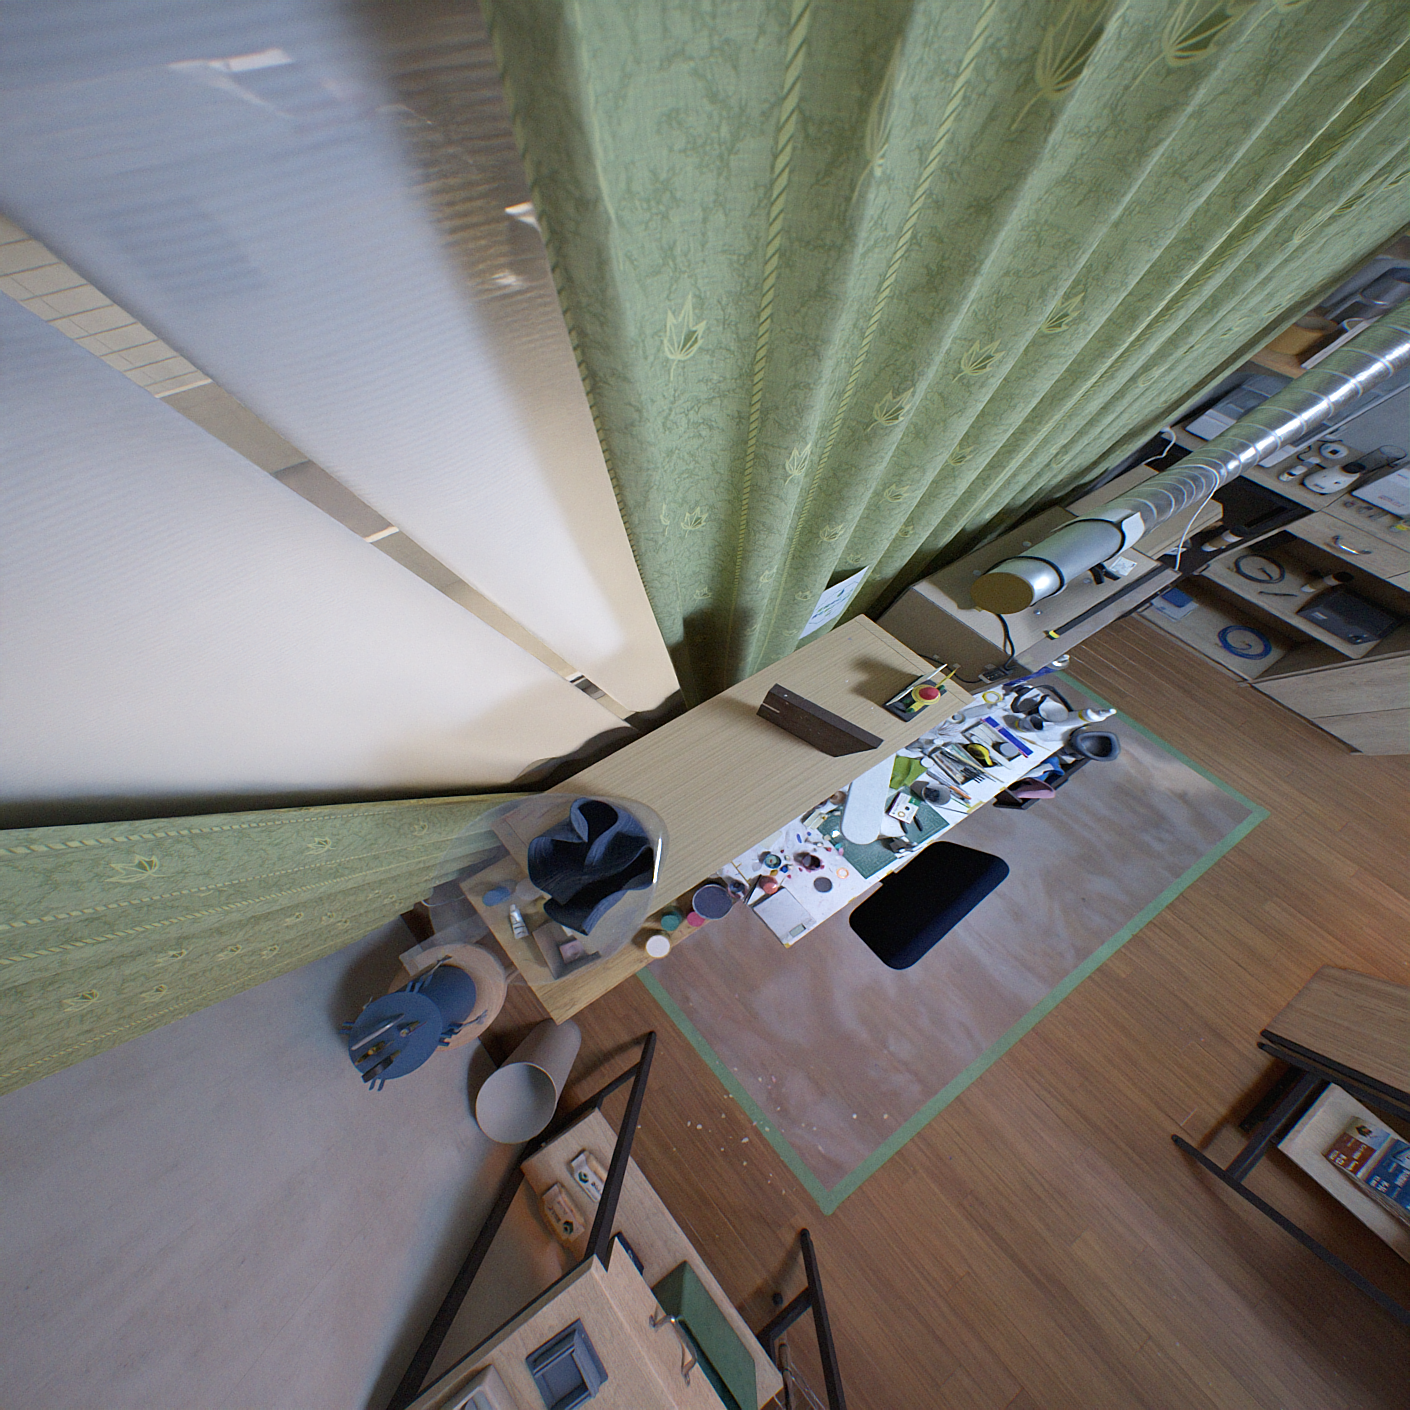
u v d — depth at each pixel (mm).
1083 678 1922
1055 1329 1159
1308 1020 1373
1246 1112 1336
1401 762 1771
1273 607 1630
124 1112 733
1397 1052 1200
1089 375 459
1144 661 1955
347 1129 943
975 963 1492
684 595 509
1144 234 302
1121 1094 1353
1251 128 250
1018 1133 1317
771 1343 1041
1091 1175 1279
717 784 345
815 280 193
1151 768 1761
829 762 352
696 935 1526
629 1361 666
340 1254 796
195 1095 810
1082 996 1455
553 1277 1025
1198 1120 1328
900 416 317
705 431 285
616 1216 1080
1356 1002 1348
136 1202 676
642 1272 1032
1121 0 150
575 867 293
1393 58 297
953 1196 1262
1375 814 1689
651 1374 661
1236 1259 1211
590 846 304
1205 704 1872
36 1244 592
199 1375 609
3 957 335
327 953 1058
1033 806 1702
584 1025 1423
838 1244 1223
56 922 309
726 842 328
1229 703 1874
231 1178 767
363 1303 773
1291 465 1392
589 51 123
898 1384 1122
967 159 197
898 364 285
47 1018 469
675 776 348
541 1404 649
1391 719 1590
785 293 202
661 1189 1268
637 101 139
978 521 807
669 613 426
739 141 158
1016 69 172
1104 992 1459
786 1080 1367
